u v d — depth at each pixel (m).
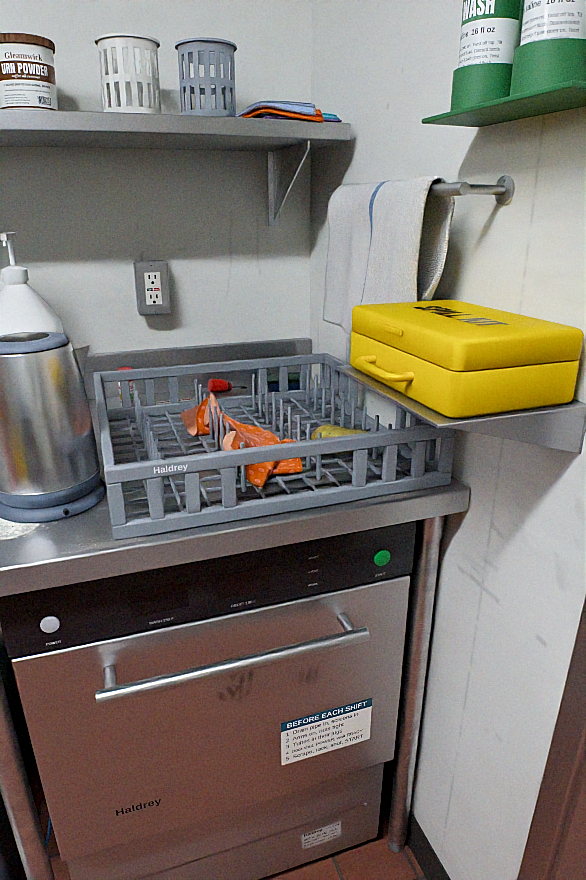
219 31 1.170
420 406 0.648
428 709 1.108
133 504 0.840
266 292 1.392
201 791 0.968
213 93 1.126
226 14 1.163
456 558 0.954
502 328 0.626
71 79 1.115
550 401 0.638
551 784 0.769
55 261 1.218
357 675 0.994
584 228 0.629
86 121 0.930
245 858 1.123
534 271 0.709
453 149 0.827
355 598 0.932
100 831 0.926
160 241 1.274
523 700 0.829
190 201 1.266
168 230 1.271
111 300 1.282
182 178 1.244
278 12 1.193
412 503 0.860
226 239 1.319
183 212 1.269
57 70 1.102
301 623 0.913
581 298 0.646
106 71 1.053
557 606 0.742
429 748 1.122
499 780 0.909
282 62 1.229
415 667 1.050
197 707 0.902
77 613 0.778
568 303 0.665
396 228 0.829
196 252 1.307
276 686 0.941
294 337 1.455
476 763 0.967
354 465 0.833
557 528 0.726
